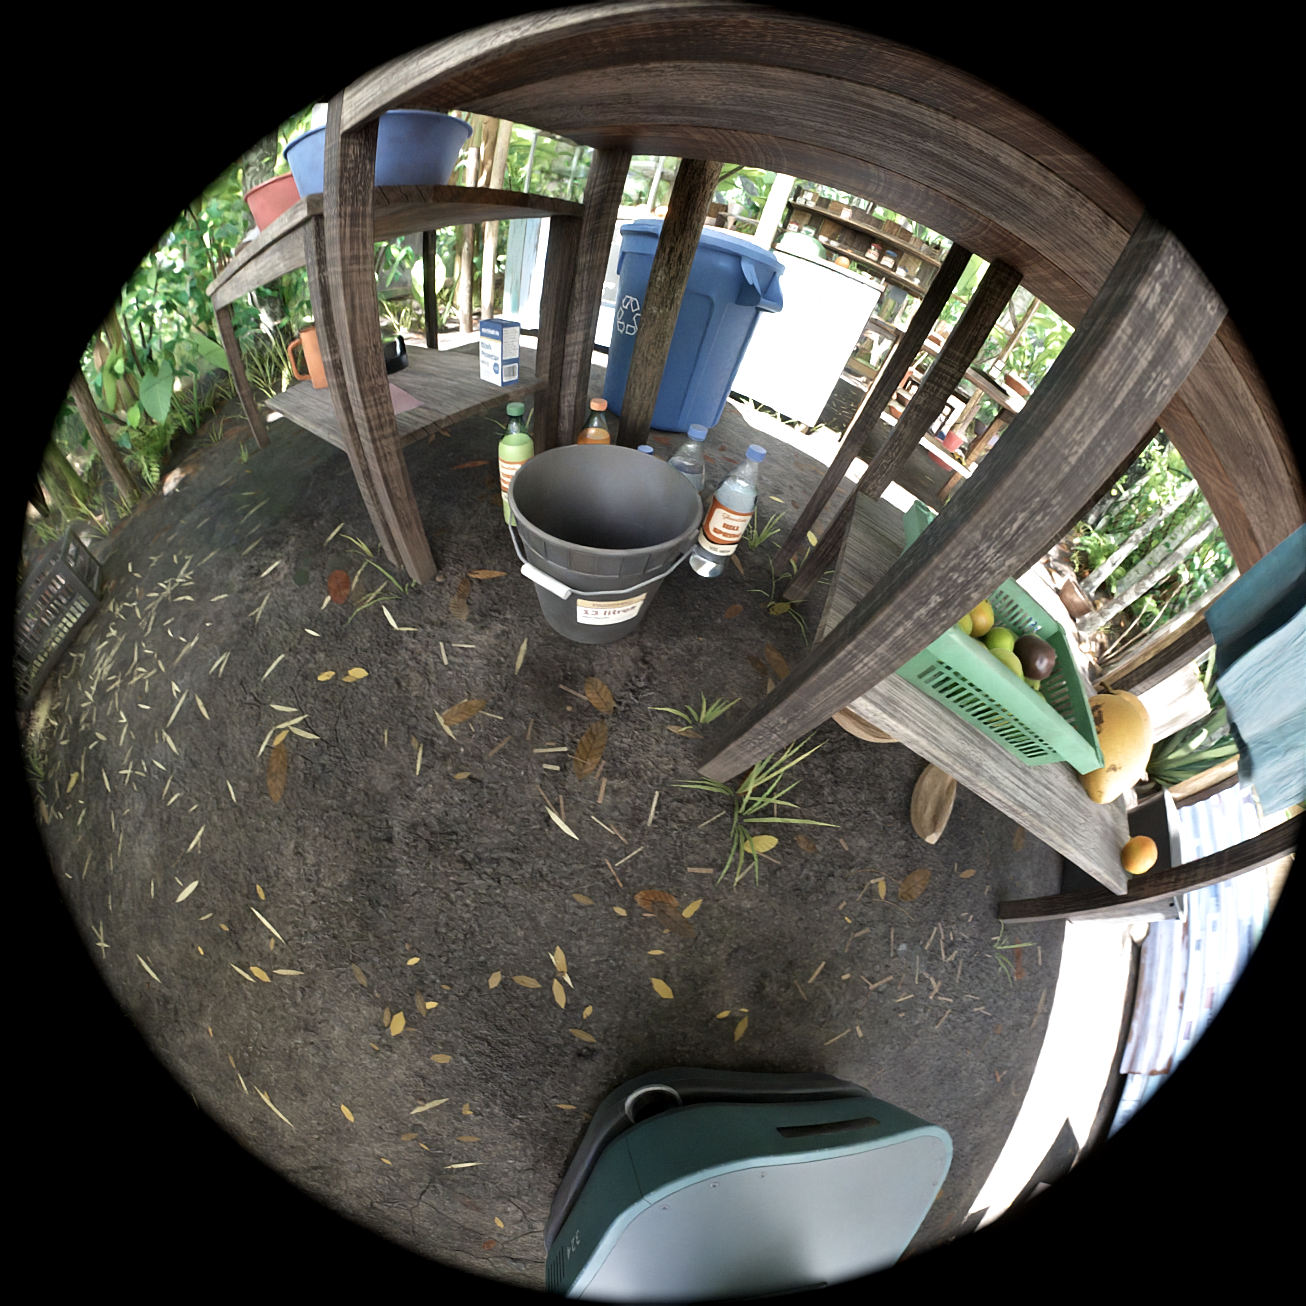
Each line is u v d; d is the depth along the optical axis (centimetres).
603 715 60.1
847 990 41.5
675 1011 37.1
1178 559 82.4
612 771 55.4
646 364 67.0
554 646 64.7
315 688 47.5
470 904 39.4
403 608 60.7
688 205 36.5
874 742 70.0
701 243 62.1
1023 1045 30.8
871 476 56.2
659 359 66.4
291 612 52.6
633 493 63.8
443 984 31.7
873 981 42.7
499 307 210.6
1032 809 30.1
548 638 65.3
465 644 60.4
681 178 31.9
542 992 35.1
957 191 11.4
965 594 18.3
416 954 32.9
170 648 36.5
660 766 57.7
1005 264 19.3
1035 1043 30.4
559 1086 26.9
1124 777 26.1
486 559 71.6
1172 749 85.9
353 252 16.0
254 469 69.9
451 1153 14.6
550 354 65.2
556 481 57.7
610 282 134.7
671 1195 8.8
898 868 55.6
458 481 83.5
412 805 44.2
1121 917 35.0
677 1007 37.5
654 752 58.8
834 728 69.5
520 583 70.4
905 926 49.1
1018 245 13.6
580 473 59.5
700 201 35.9
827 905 49.9
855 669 27.4
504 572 70.9
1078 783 35.1
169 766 27.4
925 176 11.9
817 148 15.2
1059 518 12.0
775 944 45.2
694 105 11.5
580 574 46.9
